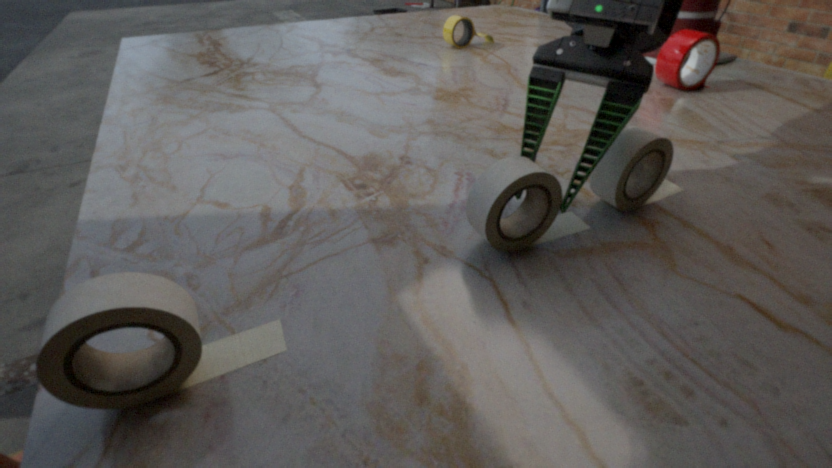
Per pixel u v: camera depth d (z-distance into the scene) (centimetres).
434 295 36.6
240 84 84.6
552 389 29.2
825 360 31.1
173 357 27.8
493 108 73.4
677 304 35.7
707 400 28.5
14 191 194.5
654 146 43.1
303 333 33.3
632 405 28.2
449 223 45.4
